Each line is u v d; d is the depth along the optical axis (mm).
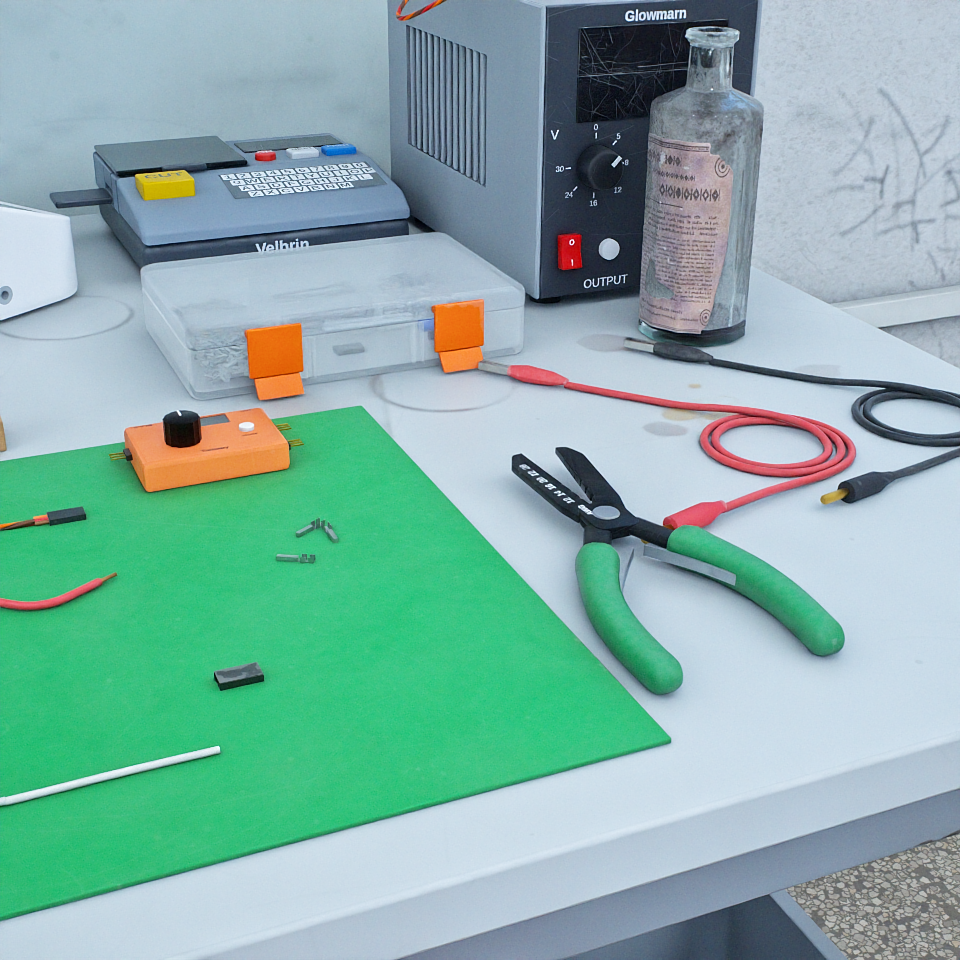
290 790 404
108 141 969
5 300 759
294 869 377
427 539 540
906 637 483
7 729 429
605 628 469
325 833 389
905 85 1210
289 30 988
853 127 1206
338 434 628
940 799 474
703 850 407
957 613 497
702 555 512
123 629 481
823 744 428
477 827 393
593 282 788
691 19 749
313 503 567
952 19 1203
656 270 728
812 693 453
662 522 558
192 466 577
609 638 467
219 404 664
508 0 747
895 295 1290
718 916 903
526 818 396
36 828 388
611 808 401
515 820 396
